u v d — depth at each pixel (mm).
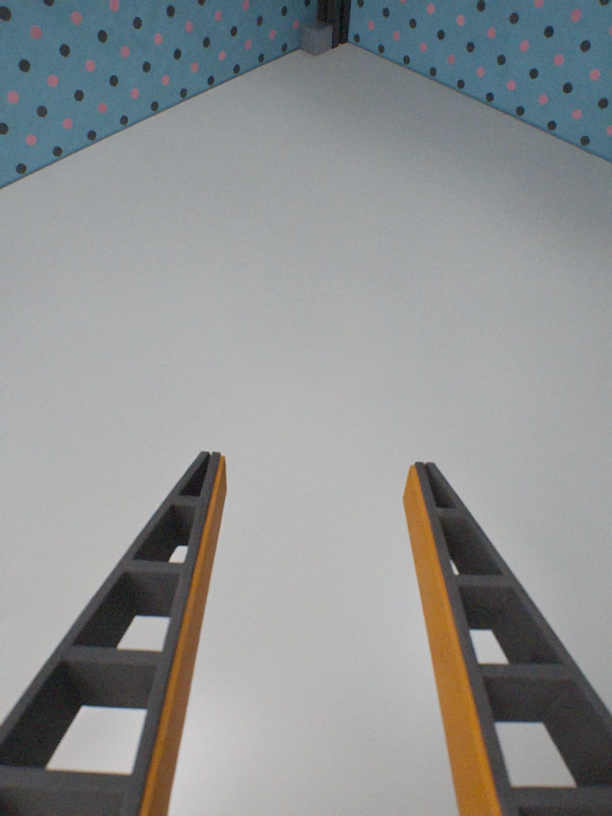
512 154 700
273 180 652
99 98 652
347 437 458
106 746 331
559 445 460
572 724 75
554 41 654
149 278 555
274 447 451
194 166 663
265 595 385
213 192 636
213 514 100
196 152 680
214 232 596
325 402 477
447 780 326
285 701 348
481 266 579
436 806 319
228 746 333
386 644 369
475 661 76
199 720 341
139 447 447
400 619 378
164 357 499
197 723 340
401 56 813
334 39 835
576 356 515
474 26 710
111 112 676
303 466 442
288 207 624
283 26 794
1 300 533
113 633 86
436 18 738
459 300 550
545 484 439
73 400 470
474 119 744
